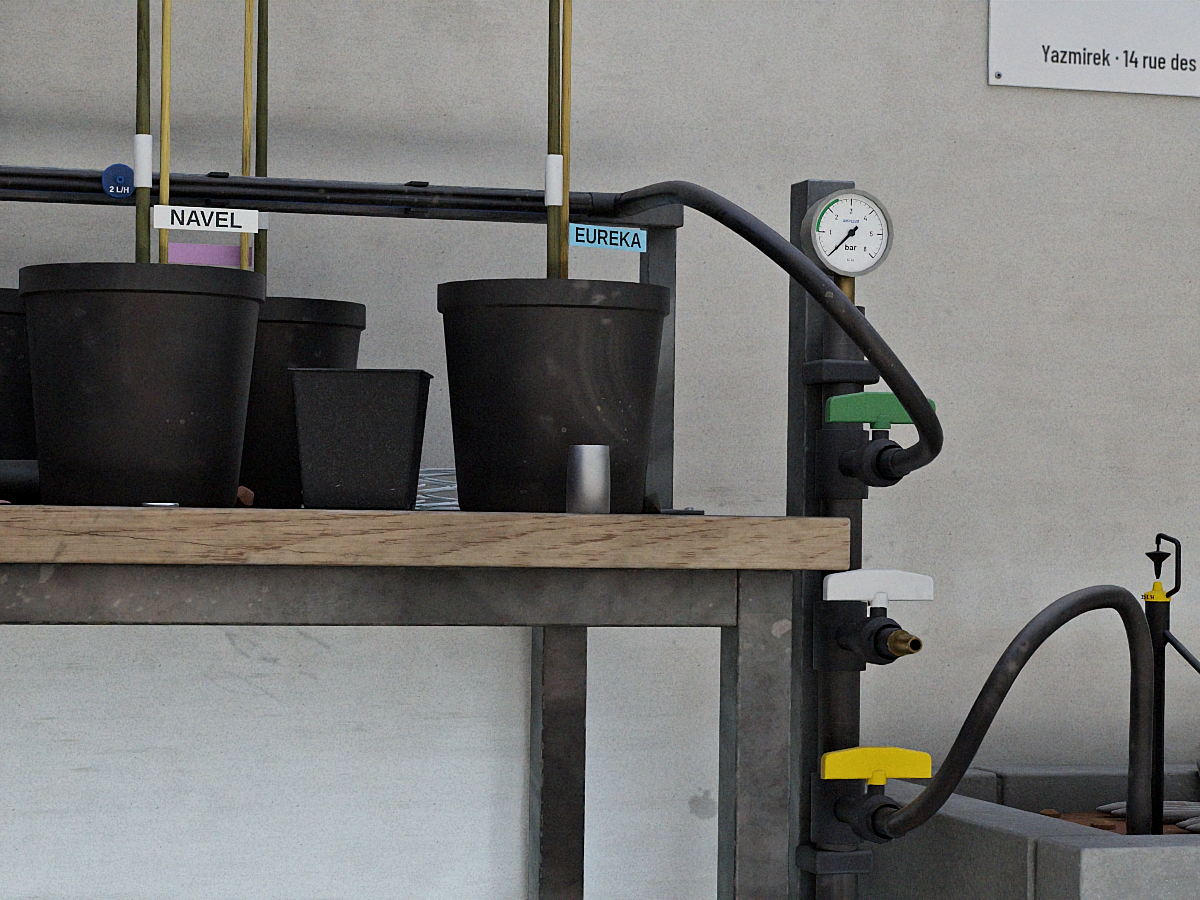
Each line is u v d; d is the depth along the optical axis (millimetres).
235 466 2041
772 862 1984
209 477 2012
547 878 2467
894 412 2138
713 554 1944
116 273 1971
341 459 1933
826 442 2200
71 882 2446
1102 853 1997
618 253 2586
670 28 2603
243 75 2496
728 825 1991
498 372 2071
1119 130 2723
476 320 2079
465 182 2549
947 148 2675
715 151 2613
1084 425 2709
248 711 2489
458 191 2186
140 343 1979
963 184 2679
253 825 2489
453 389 2113
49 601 1852
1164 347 2732
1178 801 2588
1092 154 2715
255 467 2279
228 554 1854
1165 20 2733
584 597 1950
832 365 2195
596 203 2212
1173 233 2737
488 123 2555
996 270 2687
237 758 2486
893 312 2658
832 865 2189
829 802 2192
